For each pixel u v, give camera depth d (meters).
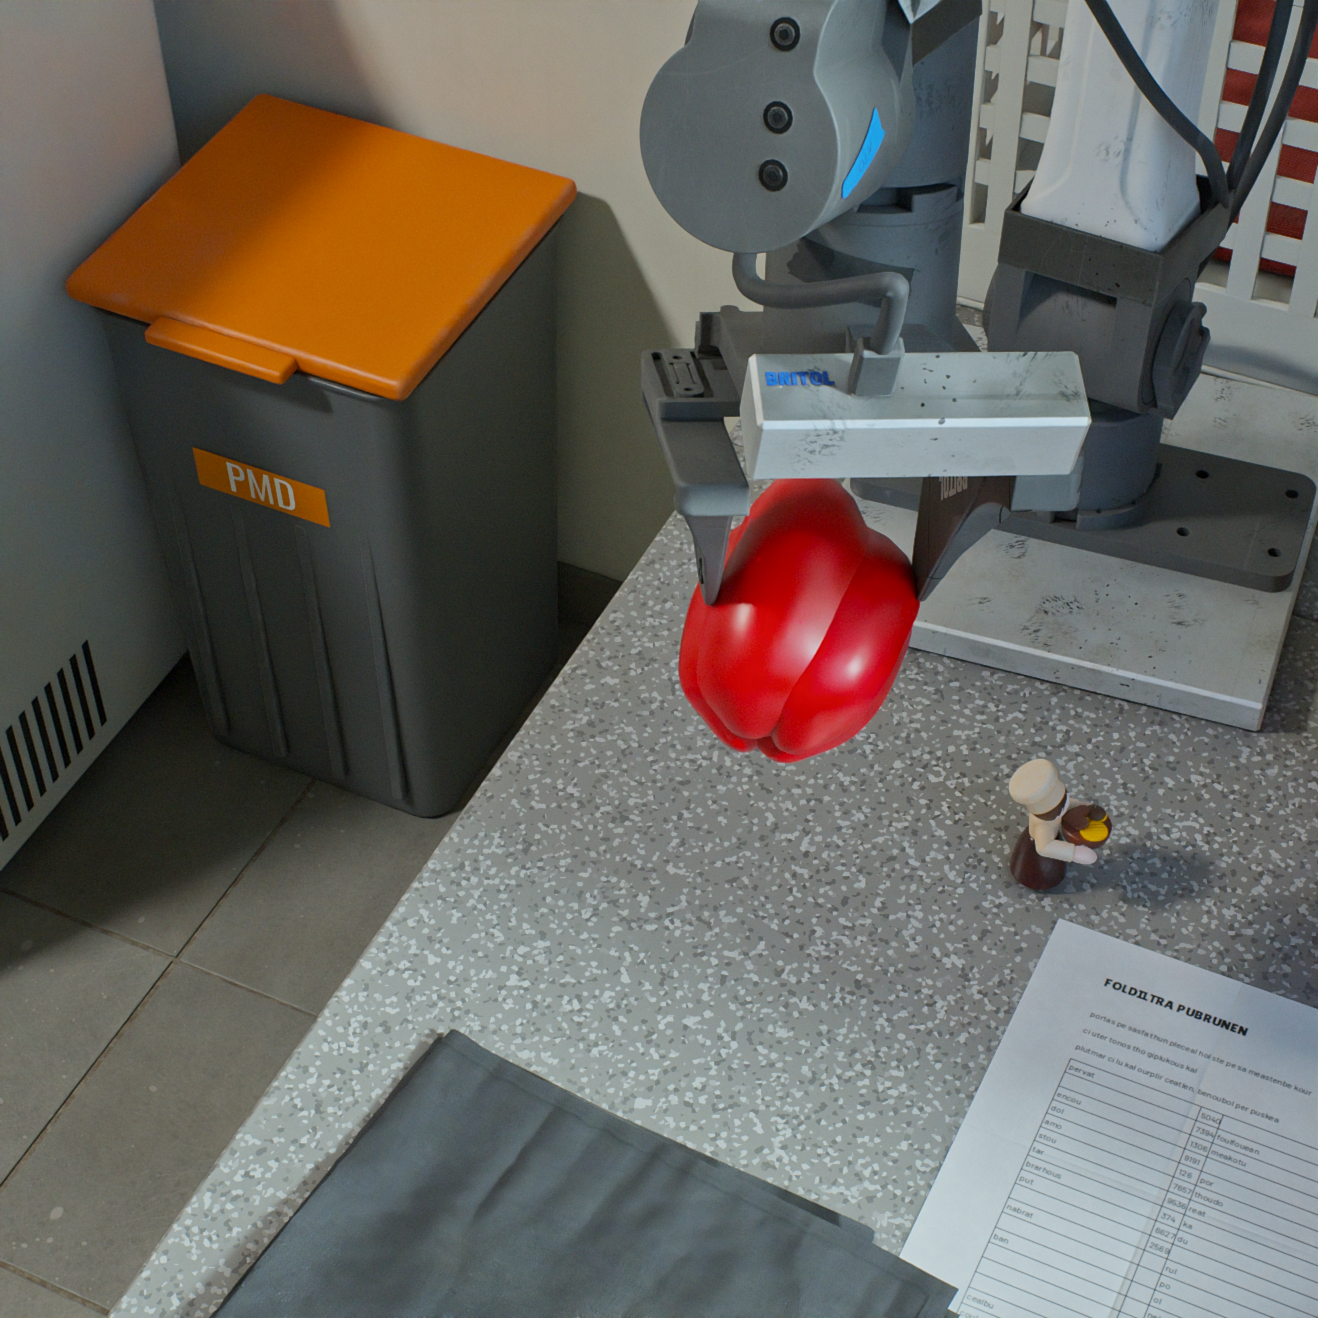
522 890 1.035
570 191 2.028
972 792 1.067
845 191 0.667
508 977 1.005
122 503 2.166
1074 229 1.017
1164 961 1.005
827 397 0.685
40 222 1.936
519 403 2.094
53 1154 2.028
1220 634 1.105
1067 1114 0.957
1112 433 1.101
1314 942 1.011
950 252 0.748
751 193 0.670
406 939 1.018
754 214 0.672
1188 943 1.012
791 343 0.755
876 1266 0.909
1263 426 1.198
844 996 0.996
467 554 2.098
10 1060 2.090
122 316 1.954
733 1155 0.947
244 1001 2.128
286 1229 0.918
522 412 2.106
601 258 2.111
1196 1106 0.958
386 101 2.102
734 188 0.671
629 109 1.994
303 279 1.947
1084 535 1.136
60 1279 1.950
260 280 1.947
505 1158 0.942
